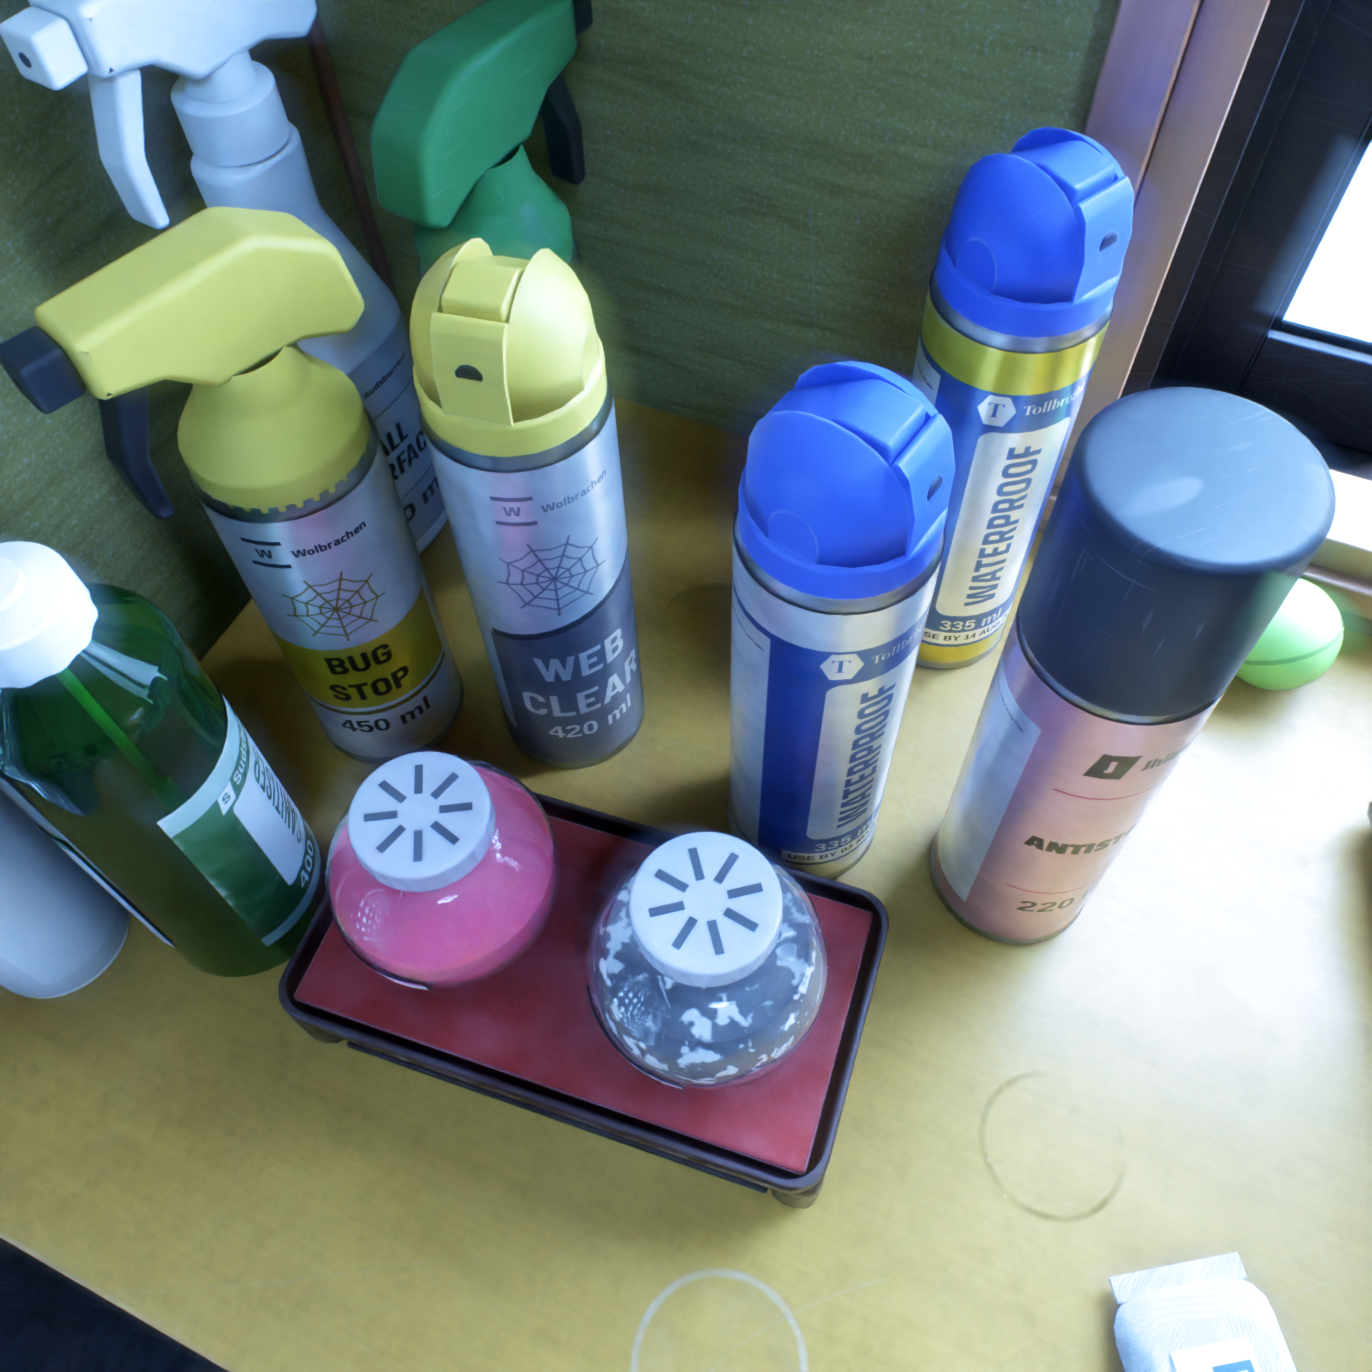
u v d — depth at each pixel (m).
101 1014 0.429
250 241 0.311
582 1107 0.372
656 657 0.508
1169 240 0.405
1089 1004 0.423
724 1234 0.385
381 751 0.475
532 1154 0.399
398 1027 0.384
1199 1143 0.396
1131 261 0.416
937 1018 0.421
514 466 0.335
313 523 0.363
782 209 0.467
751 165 0.457
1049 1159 0.395
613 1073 0.374
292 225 0.327
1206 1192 0.388
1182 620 0.268
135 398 0.318
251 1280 0.381
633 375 0.579
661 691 0.499
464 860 0.335
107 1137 0.406
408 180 0.358
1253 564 0.254
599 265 0.531
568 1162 0.398
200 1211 0.392
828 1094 0.373
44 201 0.407
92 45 0.320
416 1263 0.382
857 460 0.276
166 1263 0.384
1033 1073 0.410
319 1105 0.410
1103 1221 0.384
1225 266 0.489
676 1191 0.392
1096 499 0.265
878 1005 0.424
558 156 0.422
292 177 0.395
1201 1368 0.350
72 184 0.415
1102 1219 0.384
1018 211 0.331
